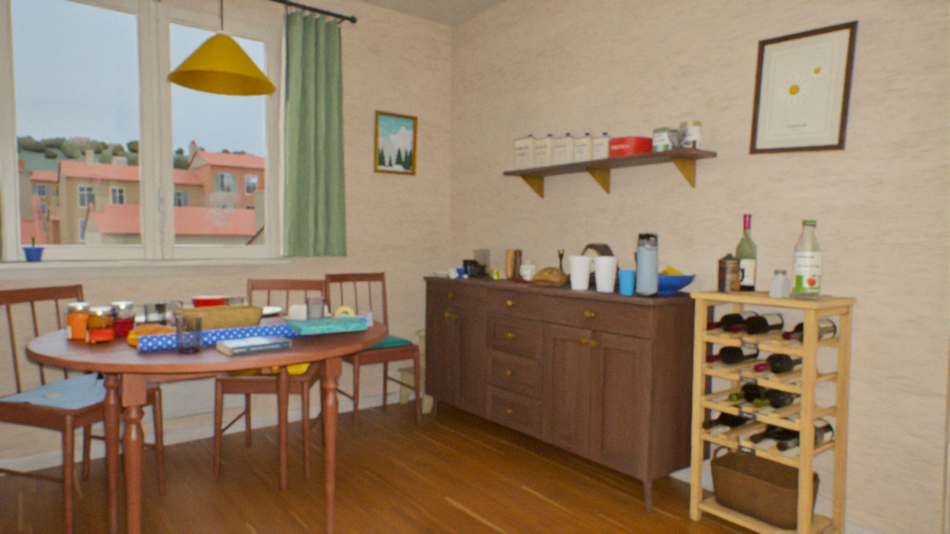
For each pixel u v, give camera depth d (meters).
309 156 3.275
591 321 2.511
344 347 1.789
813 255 2.000
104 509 2.360
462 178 3.968
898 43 2.017
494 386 3.037
